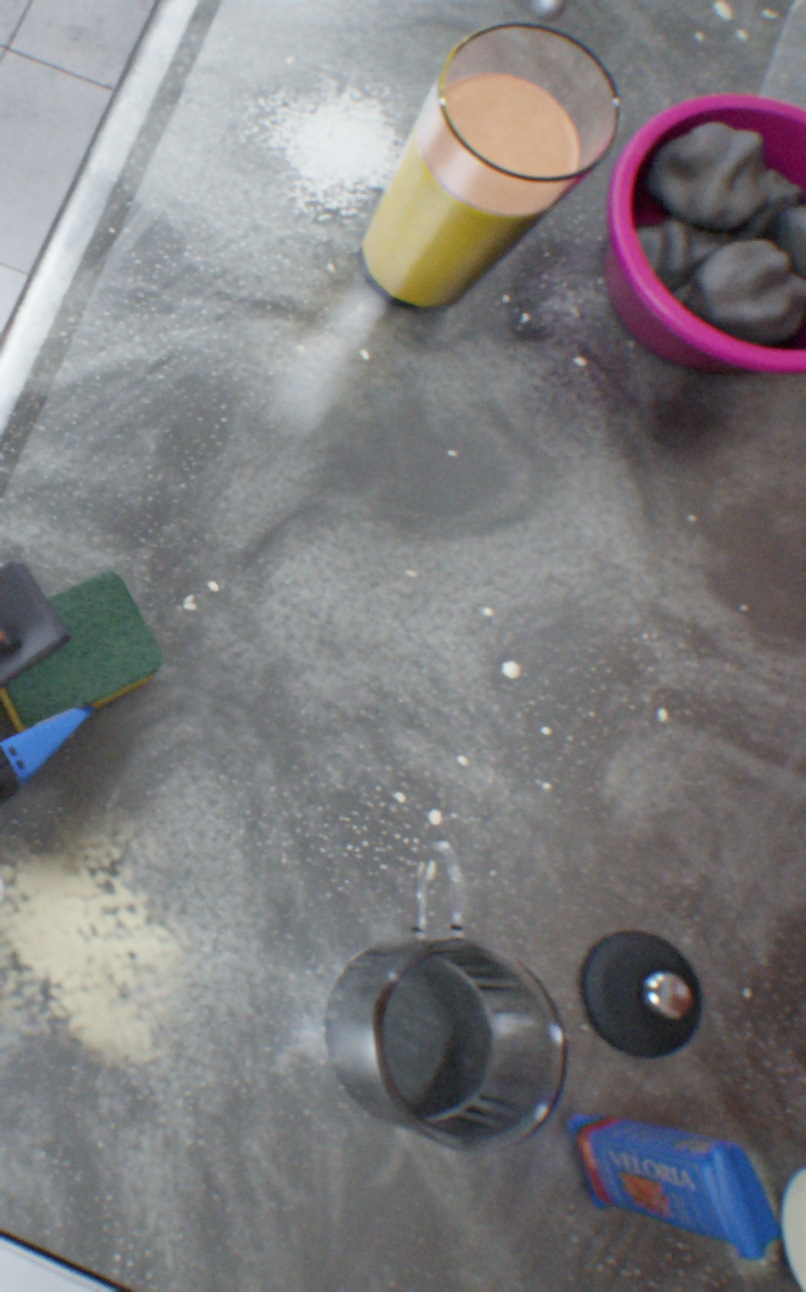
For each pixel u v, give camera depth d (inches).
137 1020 23.81
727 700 26.27
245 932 24.39
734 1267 23.08
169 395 27.67
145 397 27.62
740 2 31.67
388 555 26.83
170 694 25.70
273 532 26.85
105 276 28.46
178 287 28.47
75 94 71.82
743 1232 19.13
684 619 26.74
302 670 25.99
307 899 24.63
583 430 27.93
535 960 24.51
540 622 26.56
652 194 27.45
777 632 26.77
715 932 24.85
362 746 25.58
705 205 26.29
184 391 27.72
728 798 25.65
